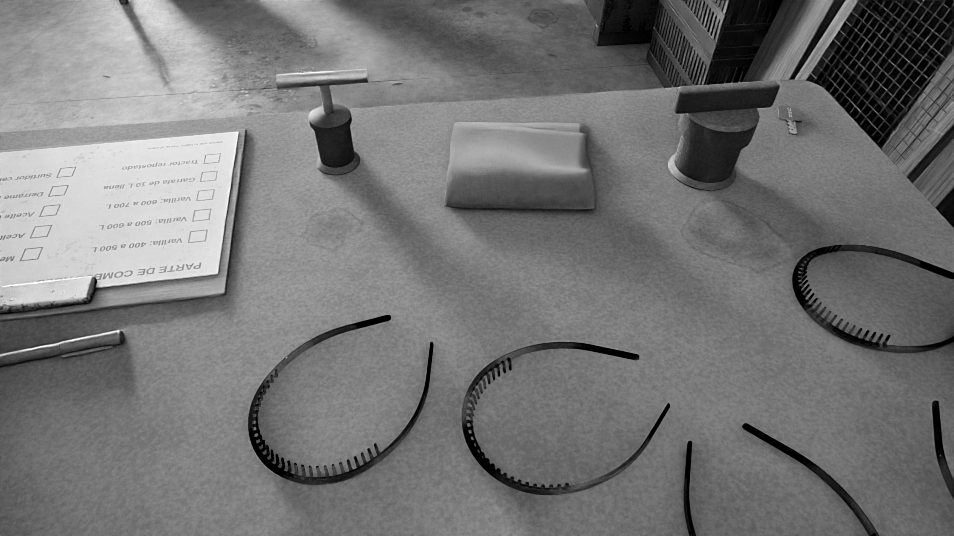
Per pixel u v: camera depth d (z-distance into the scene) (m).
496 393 0.488
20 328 0.527
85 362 0.504
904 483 0.442
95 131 0.715
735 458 0.454
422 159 0.685
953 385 0.497
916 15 1.868
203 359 0.507
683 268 0.580
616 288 0.562
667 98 0.771
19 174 0.654
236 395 0.485
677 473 0.446
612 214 0.628
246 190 0.648
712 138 0.610
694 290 0.562
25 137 0.706
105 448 0.455
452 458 0.452
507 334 0.527
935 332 0.532
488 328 0.531
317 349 0.515
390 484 0.439
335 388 0.490
